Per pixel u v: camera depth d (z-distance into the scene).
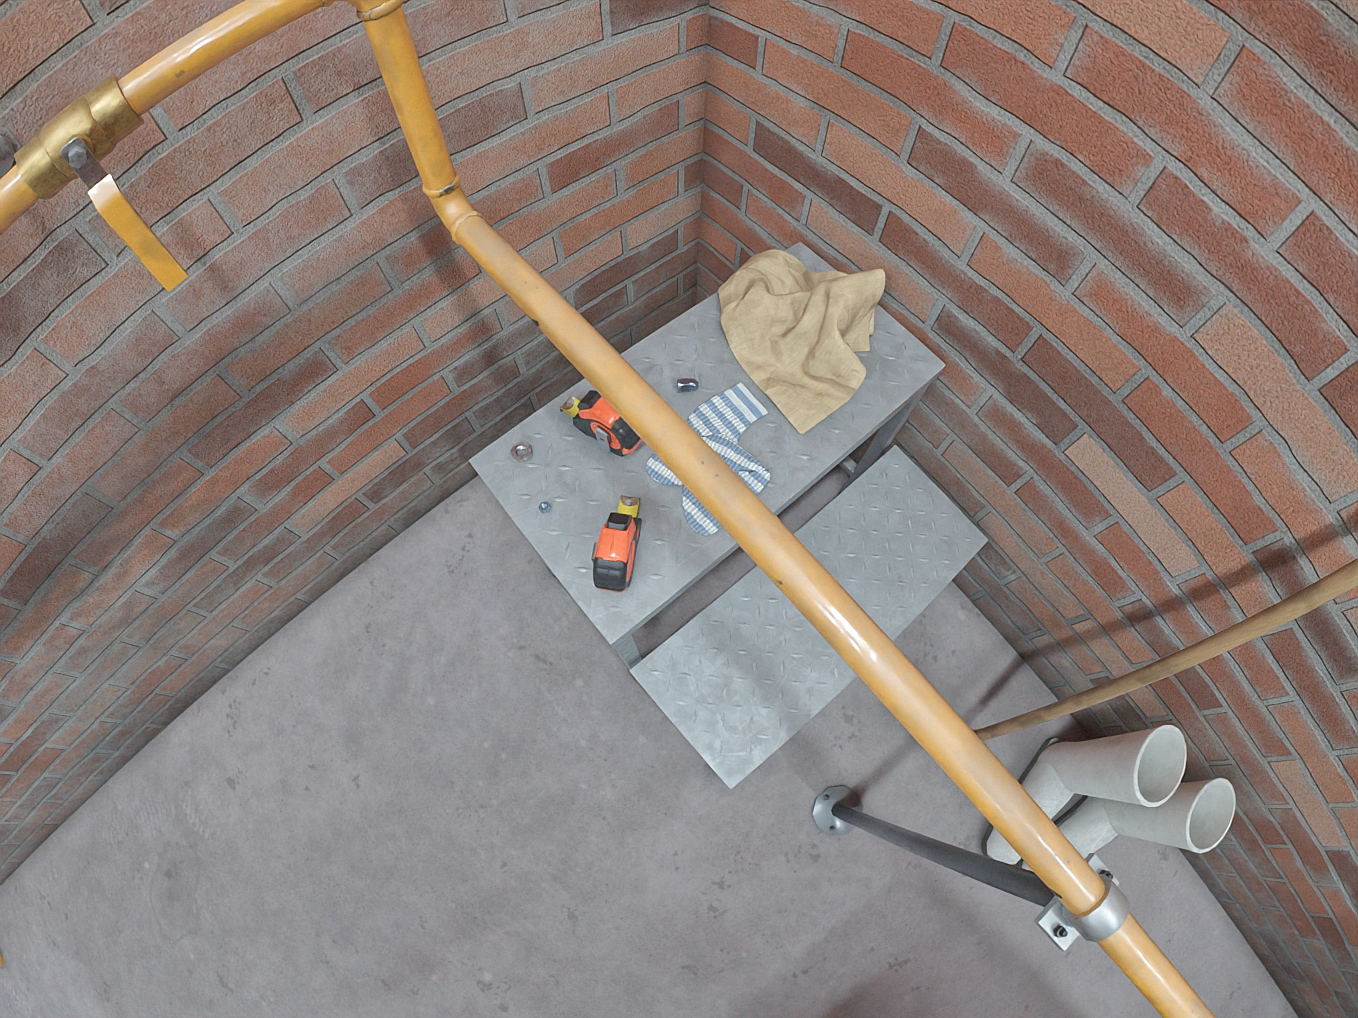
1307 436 0.413
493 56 0.589
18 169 0.218
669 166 0.949
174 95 0.376
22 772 0.743
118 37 0.293
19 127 0.274
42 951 0.786
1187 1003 0.262
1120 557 0.756
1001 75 0.480
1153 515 0.662
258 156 0.492
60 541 0.592
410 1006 0.877
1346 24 0.180
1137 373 0.574
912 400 0.887
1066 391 0.684
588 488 0.744
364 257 0.697
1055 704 0.769
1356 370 0.332
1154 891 0.925
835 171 0.770
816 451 0.763
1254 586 0.557
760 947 0.943
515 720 1.107
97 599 0.707
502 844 1.017
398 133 0.593
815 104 0.709
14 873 0.858
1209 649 0.515
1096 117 0.430
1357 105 0.213
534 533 0.722
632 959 0.936
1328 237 0.300
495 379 1.092
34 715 0.707
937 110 0.574
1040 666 1.097
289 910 0.936
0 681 0.605
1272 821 0.663
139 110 0.262
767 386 0.791
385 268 0.735
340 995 0.873
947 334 0.807
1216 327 0.454
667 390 0.796
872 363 0.814
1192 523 0.609
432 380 0.973
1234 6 0.250
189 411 0.652
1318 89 0.235
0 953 0.746
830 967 0.923
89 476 0.579
